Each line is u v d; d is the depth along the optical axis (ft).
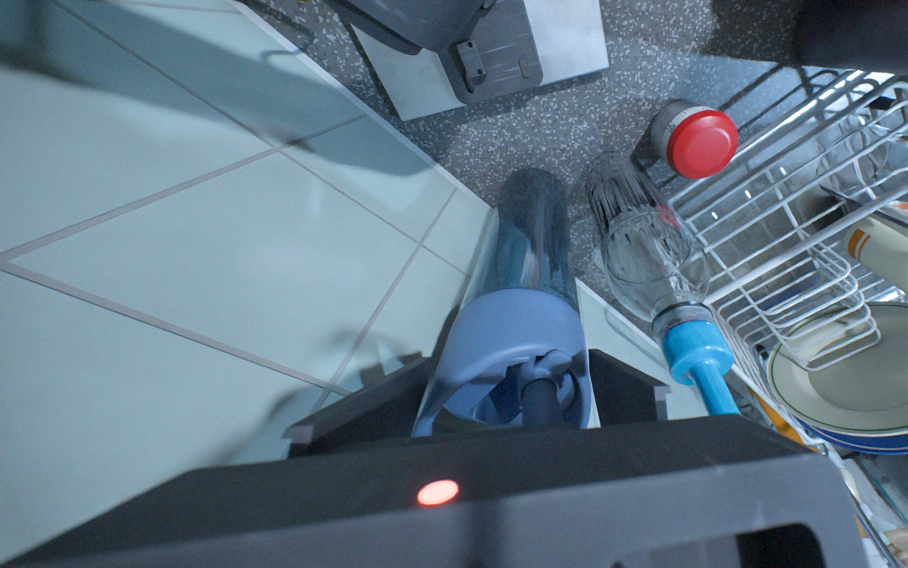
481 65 0.716
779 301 1.445
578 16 0.736
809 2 0.786
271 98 0.619
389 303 0.547
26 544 0.218
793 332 1.371
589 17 0.739
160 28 0.527
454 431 0.499
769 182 1.098
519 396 0.394
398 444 0.185
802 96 0.932
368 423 0.238
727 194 1.006
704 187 1.060
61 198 0.327
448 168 0.954
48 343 0.271
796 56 0.871
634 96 0.890
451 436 0.195
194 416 0.308
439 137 0.902
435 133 0.895
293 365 0.392
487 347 0.393
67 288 0.296
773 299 1.420
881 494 2.347
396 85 0.779
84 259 0.314
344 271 0.519
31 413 0.247
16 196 0.305
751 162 1.026
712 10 0.795
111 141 0.387
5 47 0.364
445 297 0.657
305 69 0.751
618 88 0.874
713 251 1.147
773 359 1.302
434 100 0.805
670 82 0.878
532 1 0.713
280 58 0.707
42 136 0.343
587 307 1.175
